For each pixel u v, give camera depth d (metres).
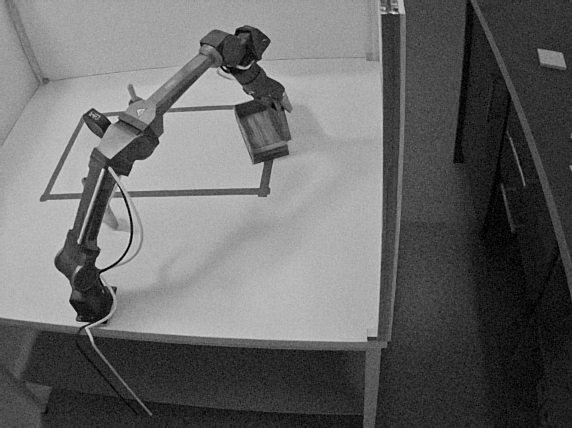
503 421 1.573
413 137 2.459
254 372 1.569
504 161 1.533
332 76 1.607
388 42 0.569
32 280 1.240
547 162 1.091
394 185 0.726
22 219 1.381
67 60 1.756
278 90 1.237
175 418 1.731
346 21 1.567
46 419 1.755
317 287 1.142
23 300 1.204
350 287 1.132
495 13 1.513
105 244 1.287
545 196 1.076
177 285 1.186
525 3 1.550
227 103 1.579
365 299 1.108
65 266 1.063
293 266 1.183
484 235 1.893
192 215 1.312
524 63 1.330
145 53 1.720
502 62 1.351
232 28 1.625
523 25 1.459
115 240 1.291
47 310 1.178
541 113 1.194
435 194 2.225
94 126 1.529
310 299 1.125
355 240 1.208
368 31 1.584
